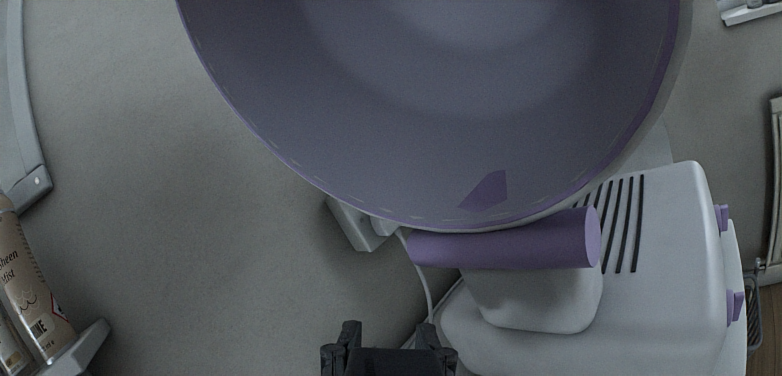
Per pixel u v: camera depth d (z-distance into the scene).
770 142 0.361
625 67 0.104
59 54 0.210
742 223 0.508
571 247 0.129
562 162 0.140
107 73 0.257
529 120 0.216
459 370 0.324
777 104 0.274
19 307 0.106
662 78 0.067
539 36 0.247
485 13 0.287
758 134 0.394
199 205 0.315
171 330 0.265
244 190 0.351
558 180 0.133
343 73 0.314
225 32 0.235
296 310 0.361
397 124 0.293
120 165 0.263
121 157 0.264
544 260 0.143
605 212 0.268
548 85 0.221
